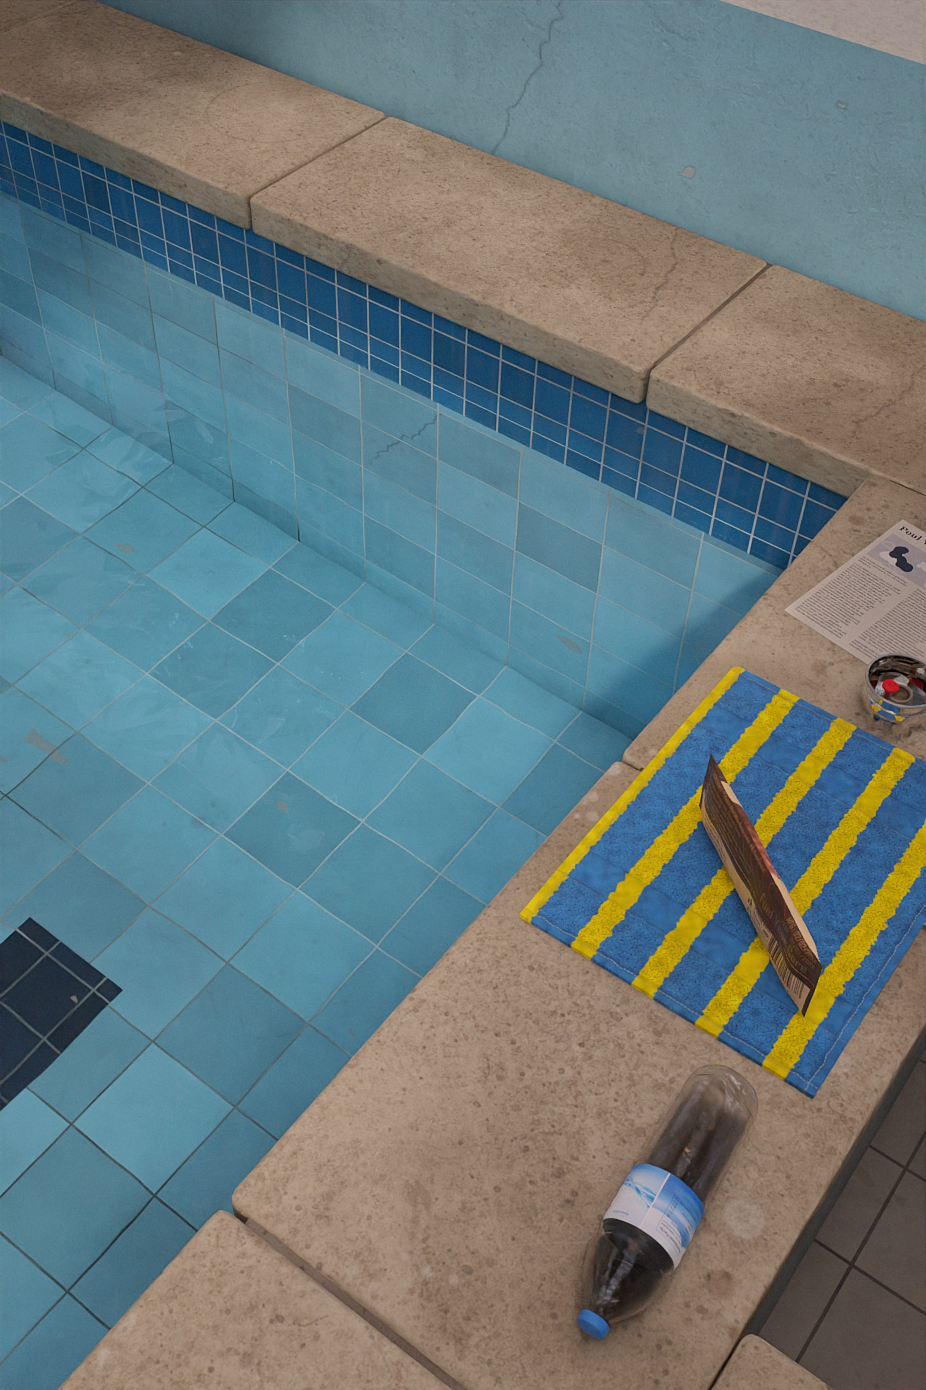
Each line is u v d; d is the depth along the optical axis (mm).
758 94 1562
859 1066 979
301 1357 842
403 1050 977
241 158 1784
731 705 1192
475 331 1629
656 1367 845
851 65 1483
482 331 1621
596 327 1562
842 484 1446
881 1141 1863
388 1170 920
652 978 1015
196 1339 847
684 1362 847
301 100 1891
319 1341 849
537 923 1043
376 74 1860
